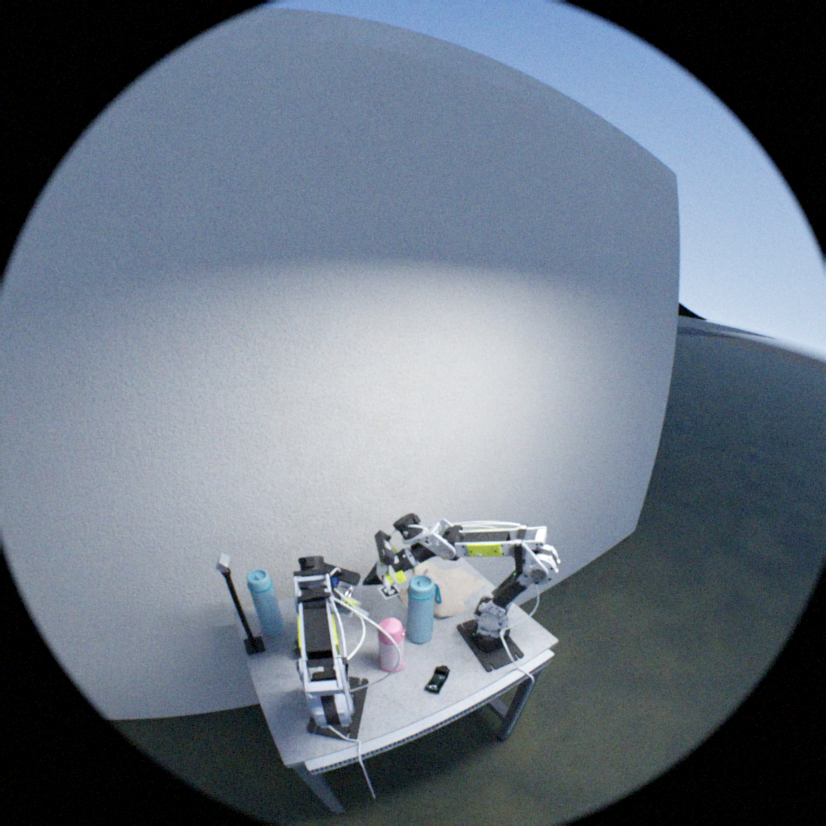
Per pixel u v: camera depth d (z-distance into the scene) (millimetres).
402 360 1271
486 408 1514
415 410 1352
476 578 1315
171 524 1013
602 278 1679
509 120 1182
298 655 919
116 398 842
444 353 1345
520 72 1126
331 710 515
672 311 2167
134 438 897
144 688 1048
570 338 1660
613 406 2010
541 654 959
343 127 929
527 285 1448
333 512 1302
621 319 1845
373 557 1448
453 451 1491
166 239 799
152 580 1010
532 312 1499
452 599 1202
